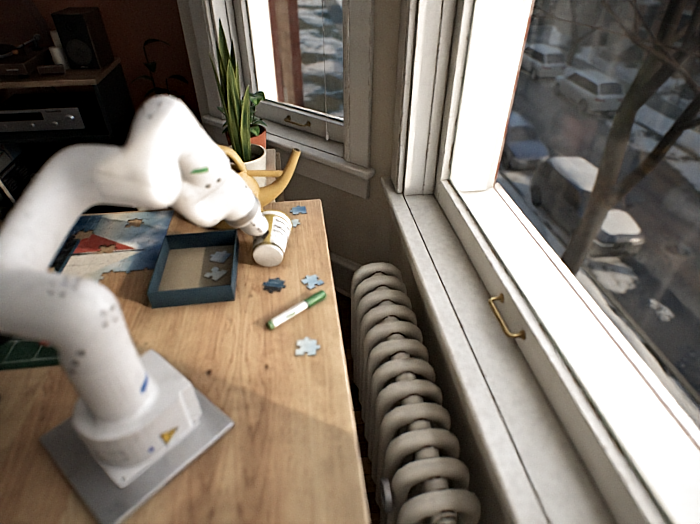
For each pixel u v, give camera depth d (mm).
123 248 1058
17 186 2551
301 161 1789
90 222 1147
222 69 1188
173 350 815
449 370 1043
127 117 2530
